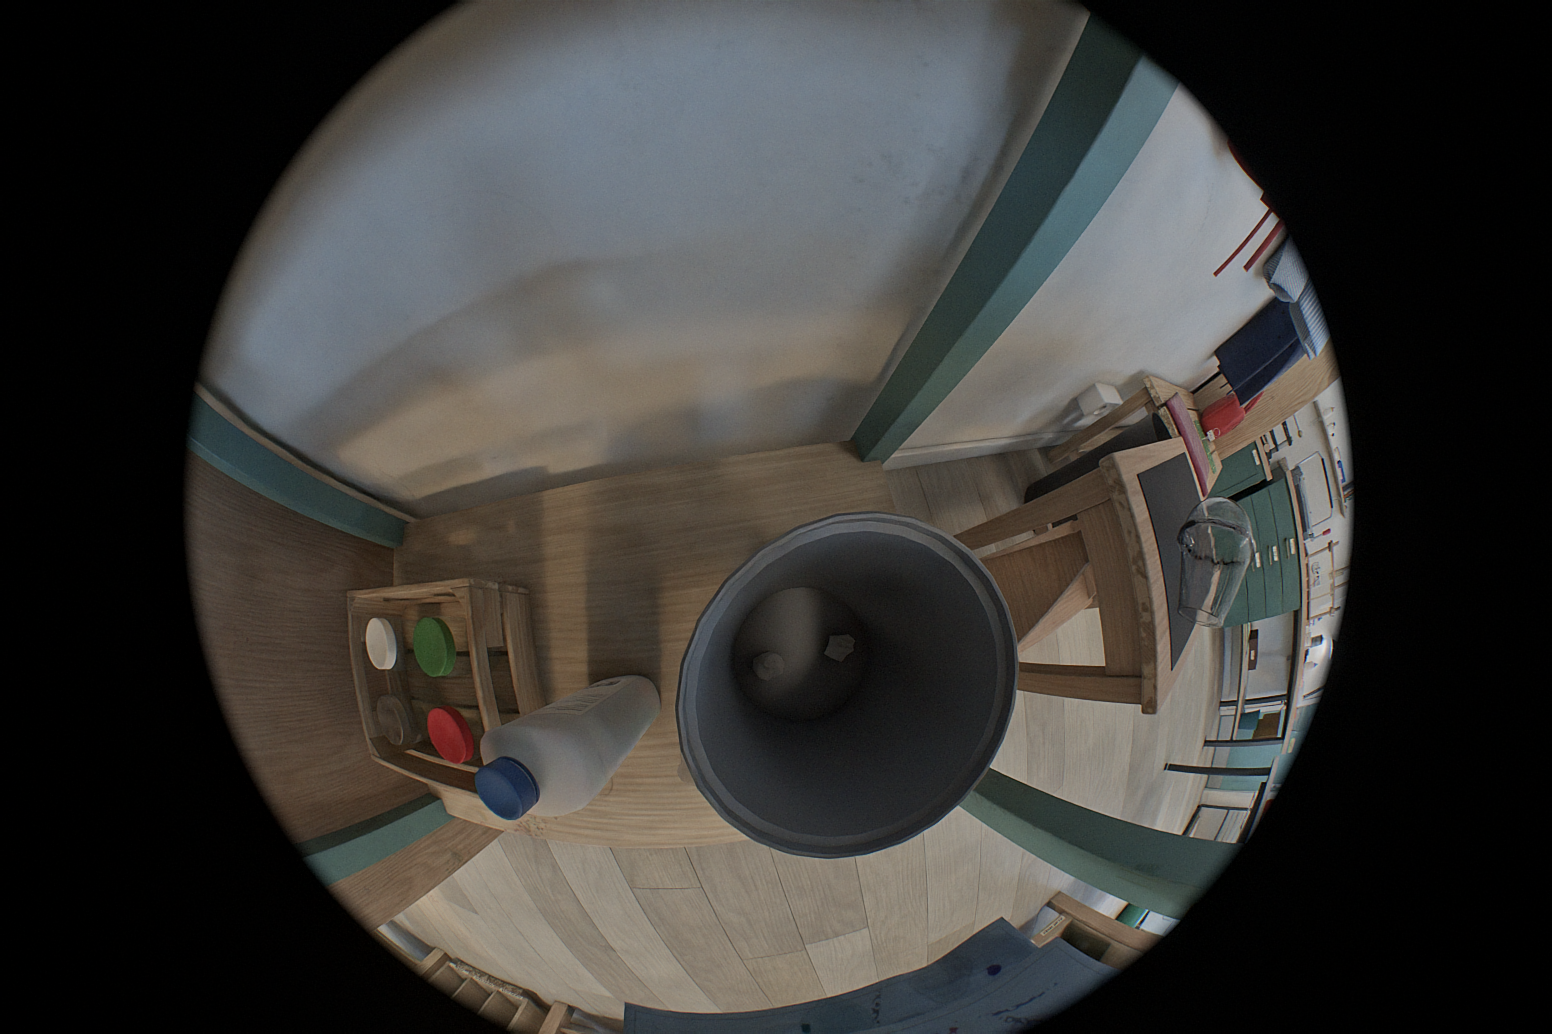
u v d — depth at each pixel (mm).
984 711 173
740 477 424
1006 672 173
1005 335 315
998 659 179
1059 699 556
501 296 159
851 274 226
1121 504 170
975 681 194
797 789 188
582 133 82
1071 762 489
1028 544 439
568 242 146
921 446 635
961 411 508
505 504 377
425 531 344
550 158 88
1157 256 130
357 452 196
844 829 142
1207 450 391
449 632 228
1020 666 315
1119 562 181
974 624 202
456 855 168
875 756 224
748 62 64
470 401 237
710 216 161
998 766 498
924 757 188
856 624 375
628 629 351
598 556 373
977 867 388
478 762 228
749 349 296
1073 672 227
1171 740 465
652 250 174
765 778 189
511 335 194
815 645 363
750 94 84
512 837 334
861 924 332
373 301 91
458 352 181
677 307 229
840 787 194
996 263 156
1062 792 456
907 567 236
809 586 376
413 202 59
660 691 332
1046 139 64
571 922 251
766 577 230
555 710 181
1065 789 458
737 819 129
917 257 210
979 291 181
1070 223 99
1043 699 555
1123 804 392
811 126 107
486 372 216
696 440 440
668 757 306
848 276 228
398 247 76
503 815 86
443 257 106
